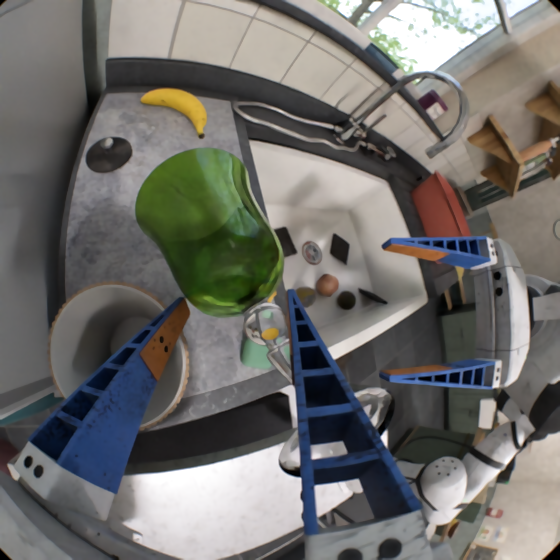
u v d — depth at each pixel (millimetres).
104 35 124
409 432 1695
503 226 1830
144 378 74
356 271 820
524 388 122
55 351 82
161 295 221
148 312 168
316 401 67
